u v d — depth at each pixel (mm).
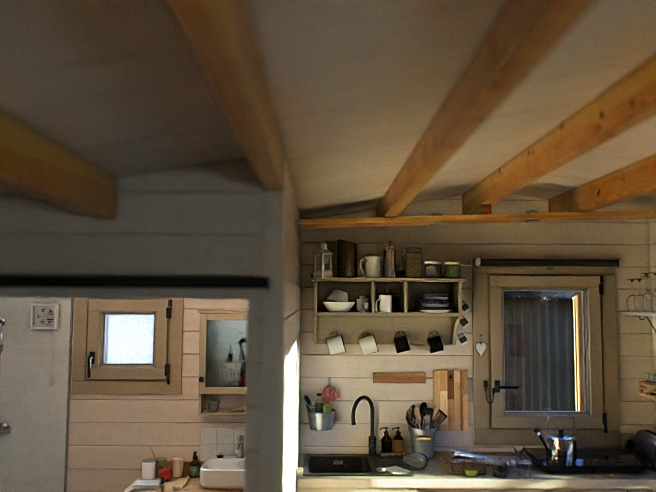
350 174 2842
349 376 4102
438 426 4057
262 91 1351
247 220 2195
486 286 4141
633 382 4122
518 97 2008
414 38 1381
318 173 2706
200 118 1698
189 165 2195
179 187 2201
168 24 1133
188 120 1699
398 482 3487
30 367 4074
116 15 1070
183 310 4122
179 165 2171
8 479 4017
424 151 2251
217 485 3679
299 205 3521
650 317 4156
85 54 1199
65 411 4055
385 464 3781
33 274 2172
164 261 2180
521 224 4194
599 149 2930
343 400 4095
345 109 1828
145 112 1576
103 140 1753
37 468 4025
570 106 2238
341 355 4113
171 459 4047
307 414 3960
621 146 2838
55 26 1074
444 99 1892
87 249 2180
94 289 2169
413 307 3983
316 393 3993
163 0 1044
